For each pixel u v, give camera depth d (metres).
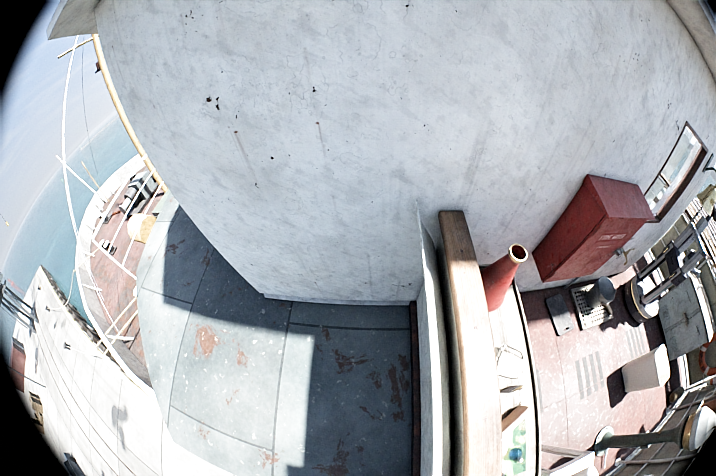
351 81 0.565
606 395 0.920
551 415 1.005
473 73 0.522
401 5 0.392
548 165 0.740
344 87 0.579
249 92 0.566
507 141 0.685
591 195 0.727
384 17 0.420
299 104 0.616
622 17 0.199
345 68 0.534
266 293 1.863
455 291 0.720
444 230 0.891
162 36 0.334
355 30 0.449
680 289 0.855
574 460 0.367
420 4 0.386
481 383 0.512
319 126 0.679
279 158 0.773
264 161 0.780
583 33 0.323
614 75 0.379
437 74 0.538
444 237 0.874
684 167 0.634
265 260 1.372
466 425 0.436
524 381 0.670
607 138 0.580
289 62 0.509
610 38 0.286
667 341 0.847
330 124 0.674
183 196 0.914
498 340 0.811
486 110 0.608
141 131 0.588
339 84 0.572
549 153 0.696
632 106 0.430
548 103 0.546
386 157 0.772
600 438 0.635
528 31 0.386
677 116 0.320
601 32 0.288
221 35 0.404
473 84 0.548
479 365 0.550
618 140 0.569
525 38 0.405
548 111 0.568
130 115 0.513
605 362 1.143
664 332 0.954
